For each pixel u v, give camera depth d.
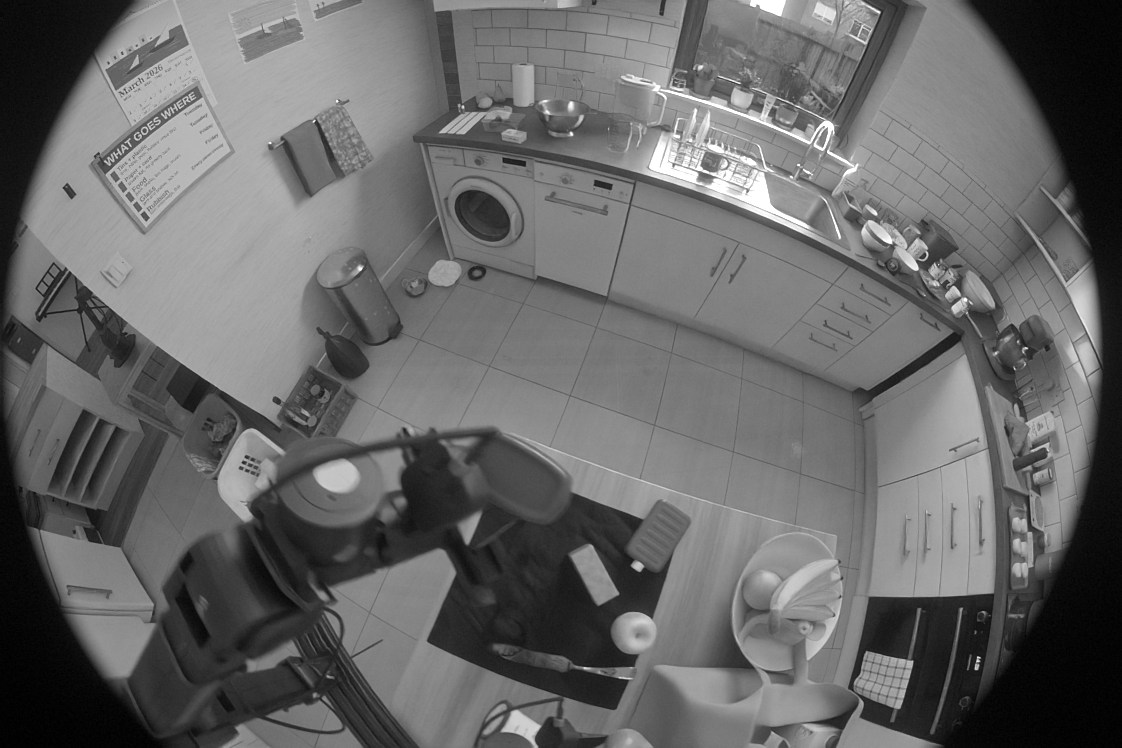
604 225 1.464
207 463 1.200
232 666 0.102
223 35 0.480
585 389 1.703
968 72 0.423
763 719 0.273
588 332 1.875
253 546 0.139
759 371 1.783
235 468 1.188
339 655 0.402
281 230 1.132
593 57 1.246
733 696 0.336
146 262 0.604
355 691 0.370
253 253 1.037
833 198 1.249
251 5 0.489
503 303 1.960
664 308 1.783
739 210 1.104
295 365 1.462
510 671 0.440
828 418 1.635
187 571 0.108
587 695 0.419
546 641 0.472
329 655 0.394
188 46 0.396
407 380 1.696
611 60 1.233
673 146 1.316
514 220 1.578
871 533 1.219
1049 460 0.439
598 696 0.417
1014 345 0.650
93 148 0.286
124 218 0.478
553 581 0.528
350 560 0.156
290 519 0.125
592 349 1.821
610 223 1.442
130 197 0.468
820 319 1.363
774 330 1.564
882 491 1.220
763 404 1.679
